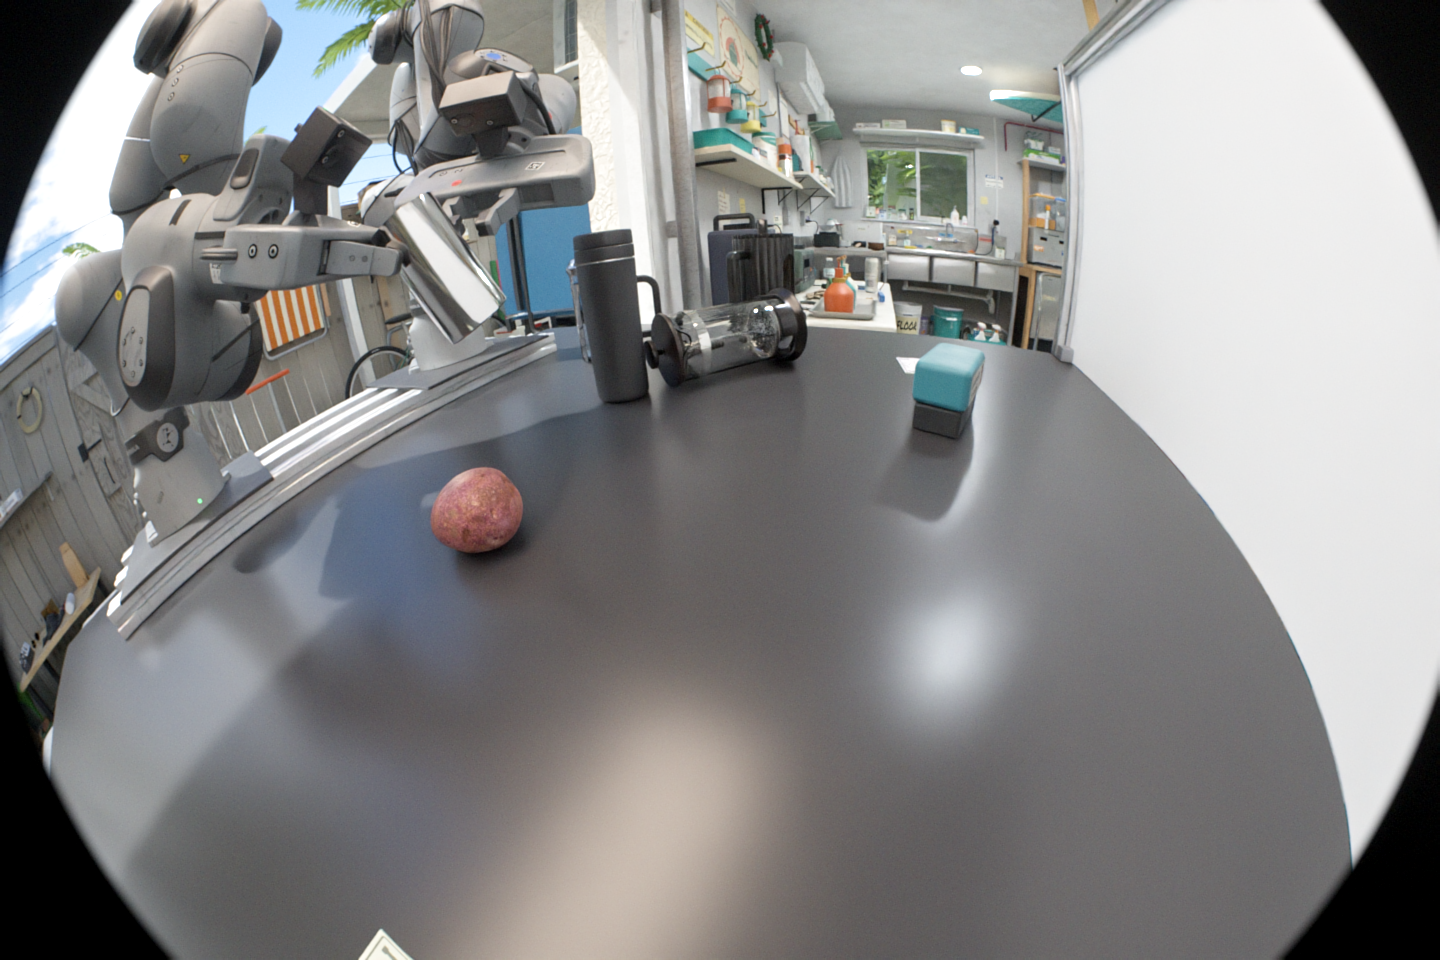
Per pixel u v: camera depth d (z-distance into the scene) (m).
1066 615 0.193
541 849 0.113
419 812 0.115
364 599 0.234
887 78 2.389
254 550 0.272
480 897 0.088
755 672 0.196
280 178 0.149
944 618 0.211
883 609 0.224
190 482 0.244
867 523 0.294
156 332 0.096
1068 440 0.377
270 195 0.147
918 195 3.585
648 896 0.100
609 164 0.978
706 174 1.300
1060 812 0.100
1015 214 3.214
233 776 0.080
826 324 1.148
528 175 0.286
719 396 0.530
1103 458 0.339
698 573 0.263
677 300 1.250
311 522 0.321
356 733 0.142
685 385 0.576
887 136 3.303
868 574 0.250
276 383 1.717
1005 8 1.011
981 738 0.145
